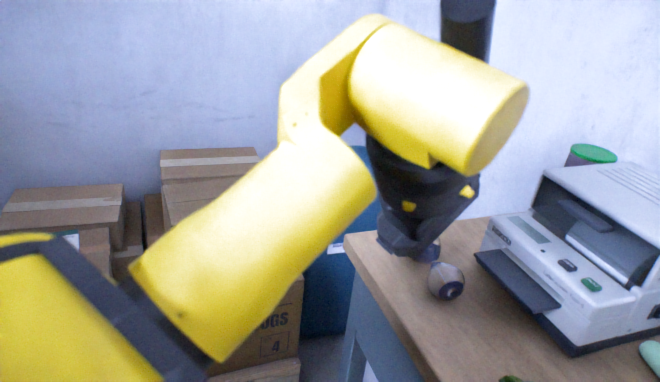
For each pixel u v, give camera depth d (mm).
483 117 257
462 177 350
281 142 277
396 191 366
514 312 629
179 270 225
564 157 947
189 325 220
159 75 1447
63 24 1295
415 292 642
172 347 194
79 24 1308
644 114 790
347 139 1803
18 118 1372
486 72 270
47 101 1376
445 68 275
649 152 788
